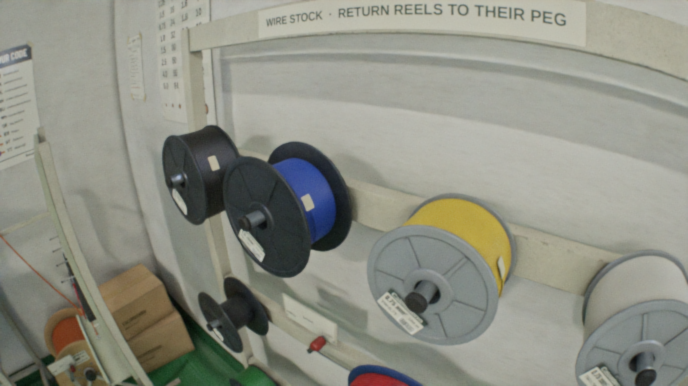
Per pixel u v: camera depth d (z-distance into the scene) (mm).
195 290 1574
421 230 316
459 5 319
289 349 1116
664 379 165
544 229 451
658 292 185
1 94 929
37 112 1134
